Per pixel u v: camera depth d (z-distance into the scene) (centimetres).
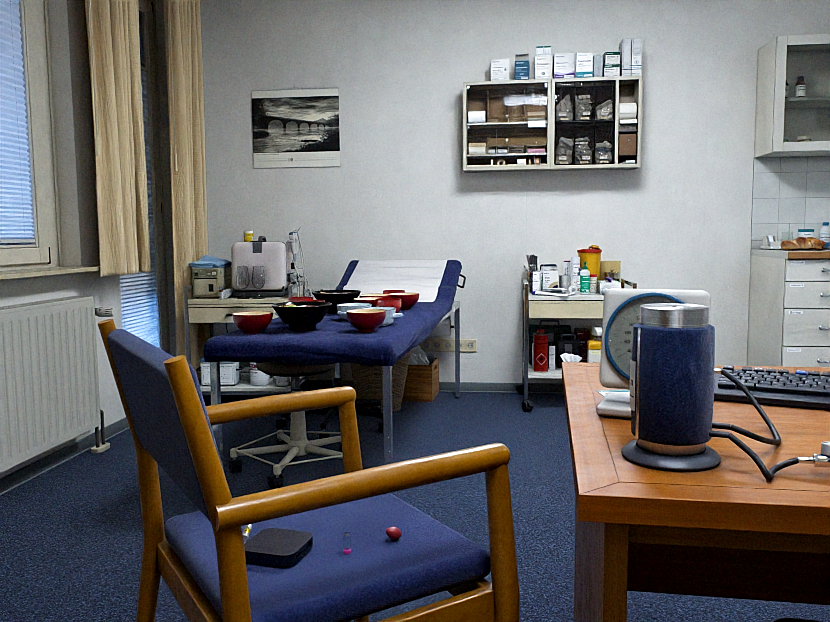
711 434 84.9
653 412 85.1
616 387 109.8
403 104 457.2
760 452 91.0
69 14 337.2
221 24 465.9
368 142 462.2
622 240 449.5
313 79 462.4
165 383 96.7
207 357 264.8
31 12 322.7
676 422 84.1
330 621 108.9
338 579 114.6
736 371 127.4
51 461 322.8
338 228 470.0
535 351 421.7
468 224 459.8
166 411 102.1
